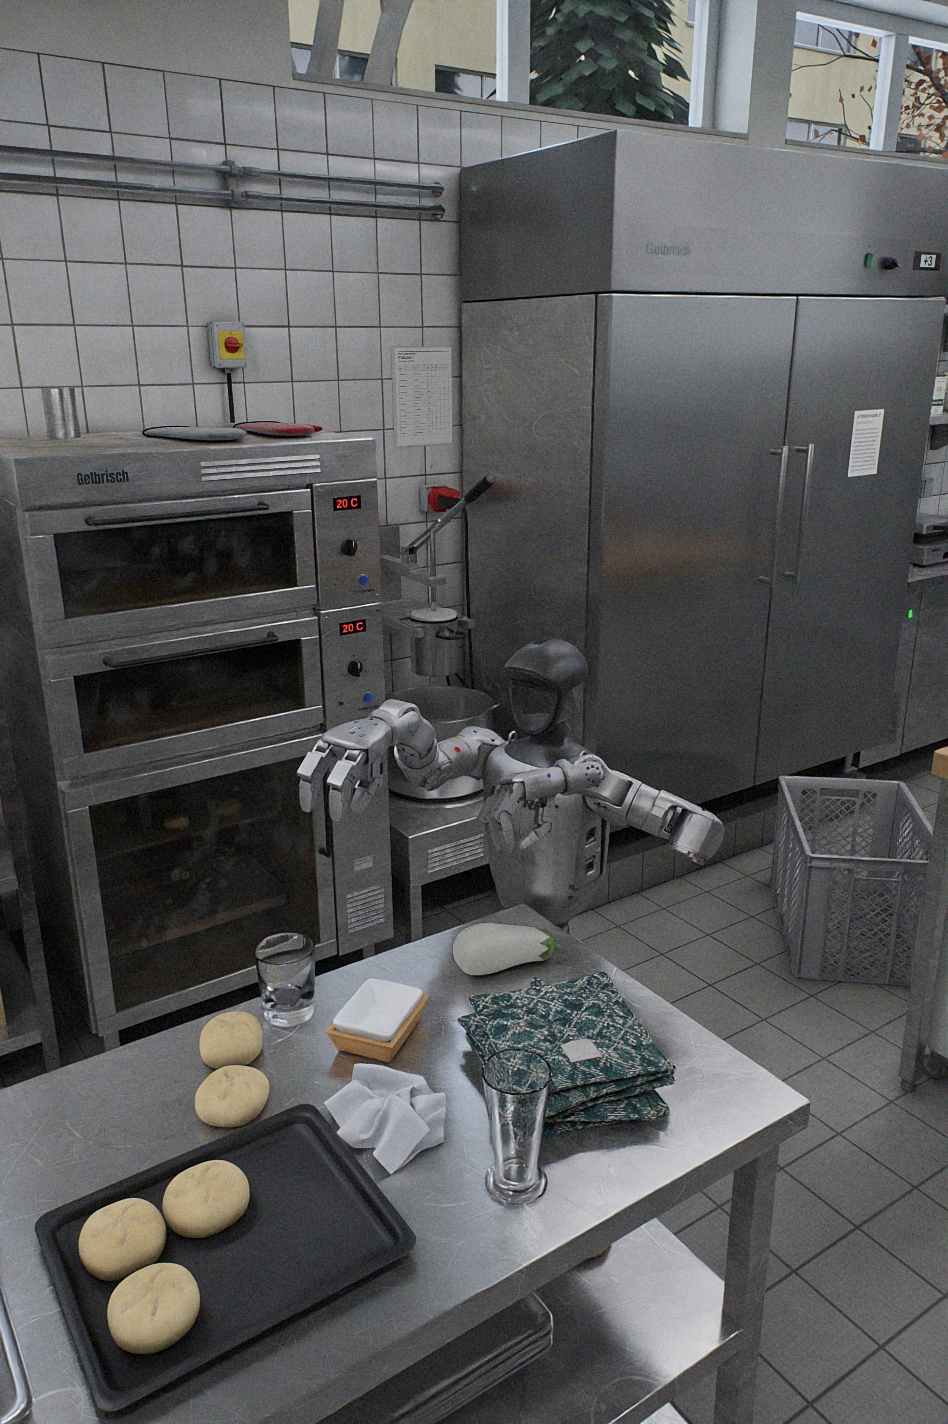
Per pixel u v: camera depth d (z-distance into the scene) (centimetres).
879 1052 279.3
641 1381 135.9
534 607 333.7
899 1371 194.0
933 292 351.9
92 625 237.1
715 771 356.0
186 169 278.7
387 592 350.0
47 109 261.6
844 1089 265.7
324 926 295.2
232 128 286.4
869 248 329.3
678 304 293.1
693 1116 129.4
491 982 156.7
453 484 355.1
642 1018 148.1
